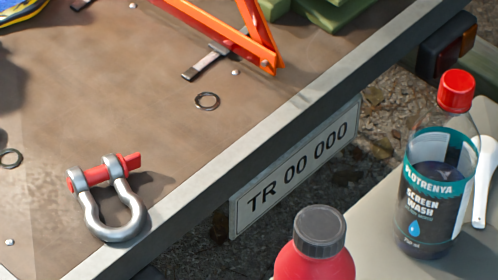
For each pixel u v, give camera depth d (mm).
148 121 1561
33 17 1704
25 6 1675
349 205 2235
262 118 1549
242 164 1514
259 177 1564
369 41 1622
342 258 982
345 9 1645
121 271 1453
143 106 1578
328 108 1601
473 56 2295
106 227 1433
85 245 1445
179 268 2177
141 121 1562
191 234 2222
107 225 1461
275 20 1656
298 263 982
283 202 2251
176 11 1646
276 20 1662
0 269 1432
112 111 1577
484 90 2286
